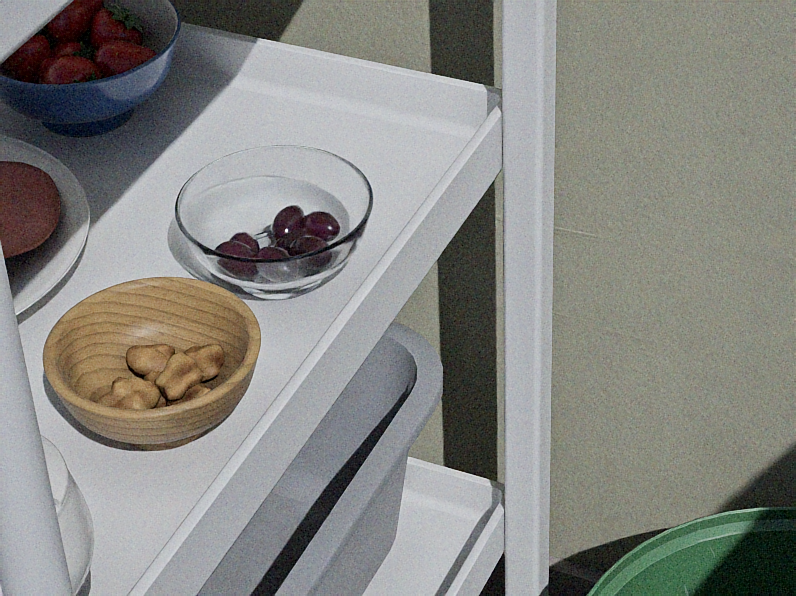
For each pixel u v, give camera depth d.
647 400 1.249
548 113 1.041
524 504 1.214
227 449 0.885
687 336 1.203
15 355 0.598
